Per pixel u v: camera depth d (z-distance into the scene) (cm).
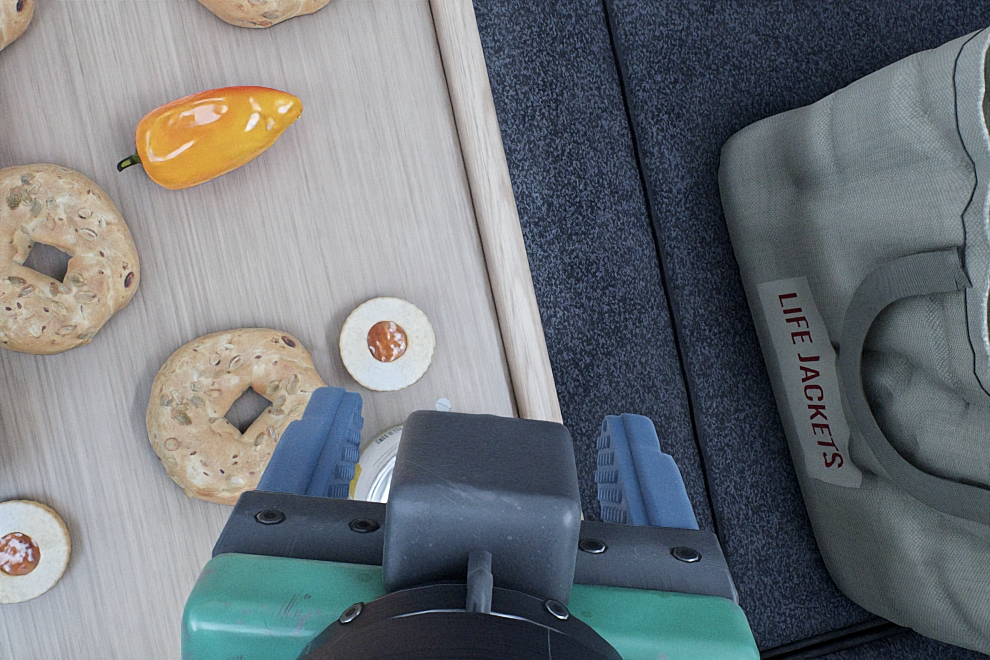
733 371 88.4
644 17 87.9
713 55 88.5
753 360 88.8
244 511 16.6
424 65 58.5
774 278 83.8
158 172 52.3
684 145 88.1
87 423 54.8
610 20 87.6
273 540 15.9
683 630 14.5
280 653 14.2
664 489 20.3
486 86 57.3
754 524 88.9
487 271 58.9
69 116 55.0
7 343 52.0
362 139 57.7
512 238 57.3
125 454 55.2
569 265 86.5
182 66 56.1
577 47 87.0
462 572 14.3
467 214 58.7
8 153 54.4
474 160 57.2
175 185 53.2
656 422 87.4
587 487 86.6
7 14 52.7
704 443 88.8
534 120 86.3
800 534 89.6
